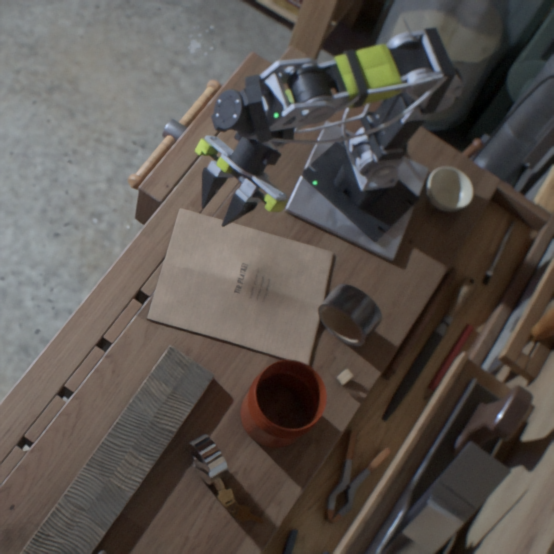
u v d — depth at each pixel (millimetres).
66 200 2536
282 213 1563
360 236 1534
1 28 2732
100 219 2515
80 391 1466
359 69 1198
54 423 1450
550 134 1477
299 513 1440
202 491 1410
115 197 2536
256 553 1377
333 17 2318
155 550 1382
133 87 2654
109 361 1482
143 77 2666
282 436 1351
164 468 1423
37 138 2602
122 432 1420
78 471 1424
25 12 2751
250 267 1508
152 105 2633
